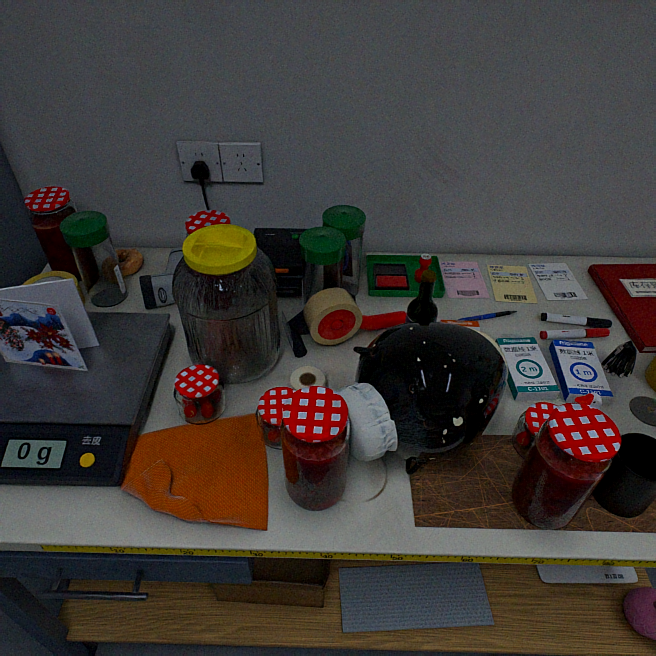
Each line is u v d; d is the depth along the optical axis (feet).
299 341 3.292
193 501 2.577
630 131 3.443
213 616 4.128
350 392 2.433
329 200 3.846
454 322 3.384
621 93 3.279
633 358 3.123
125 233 4.087
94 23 3.075
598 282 3.819
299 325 3.367
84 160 3.673
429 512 2.564
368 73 3.232
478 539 2.474
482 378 2.403
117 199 3.881
